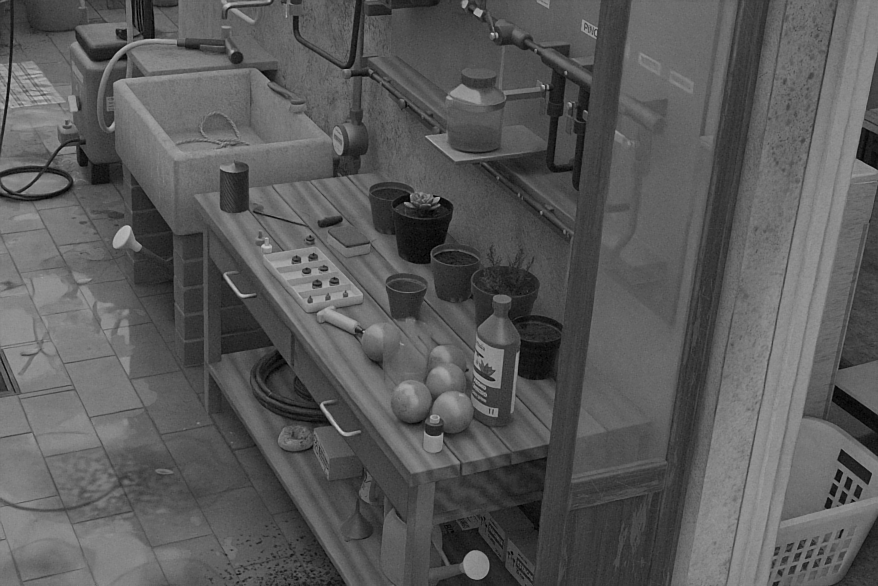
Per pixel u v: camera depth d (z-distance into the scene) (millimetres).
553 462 2477
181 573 3215
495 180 3204
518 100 3058
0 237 4647
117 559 3245
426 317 3064
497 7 3082
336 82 4001
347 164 3831
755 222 2435
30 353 4012
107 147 4979
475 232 3351
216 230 3418
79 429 3698
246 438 3706
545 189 2888
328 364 2867
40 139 5396
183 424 3747
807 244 2501
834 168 2443
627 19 2147
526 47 2862
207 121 4341
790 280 2531
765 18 2306
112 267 4507
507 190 3160
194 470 3568
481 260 3344
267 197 3565
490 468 2626
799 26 2293
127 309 4273
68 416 3748
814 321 2602
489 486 2721
